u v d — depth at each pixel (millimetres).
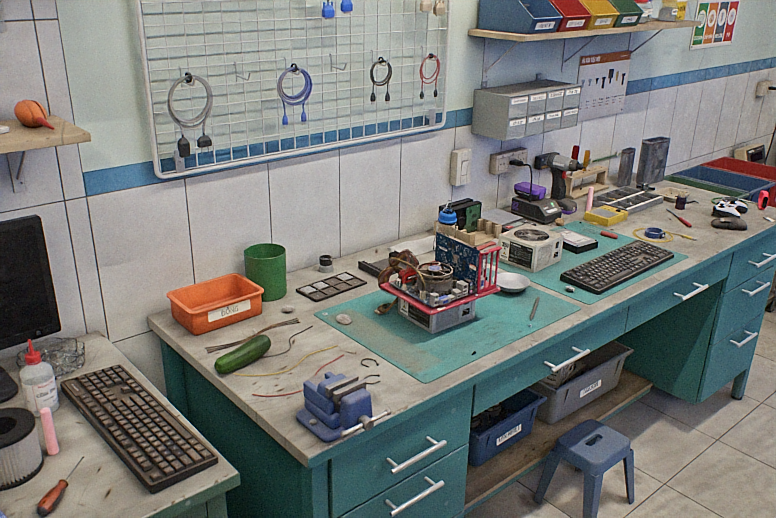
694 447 2759
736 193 3230
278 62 1908
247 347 1649
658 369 2832
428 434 1618
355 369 1652
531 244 2157
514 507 2440
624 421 2907
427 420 1599
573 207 2691
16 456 1260
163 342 1888
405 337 1791
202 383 1860
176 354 1906
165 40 1690
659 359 2817
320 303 1962
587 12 2360
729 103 3753
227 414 1781
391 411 1502
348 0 1914
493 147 2601
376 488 1553
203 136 1761
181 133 1722
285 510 1655
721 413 2970
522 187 2621
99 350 1711
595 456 2294
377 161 2251
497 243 2388
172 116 1693
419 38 2207
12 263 1503
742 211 2720
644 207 2747
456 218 2276
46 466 1323
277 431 1438
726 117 3781
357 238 2297
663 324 2765
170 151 1760
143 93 1695
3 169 1545
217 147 1867
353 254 2288
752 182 3442
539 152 2794
